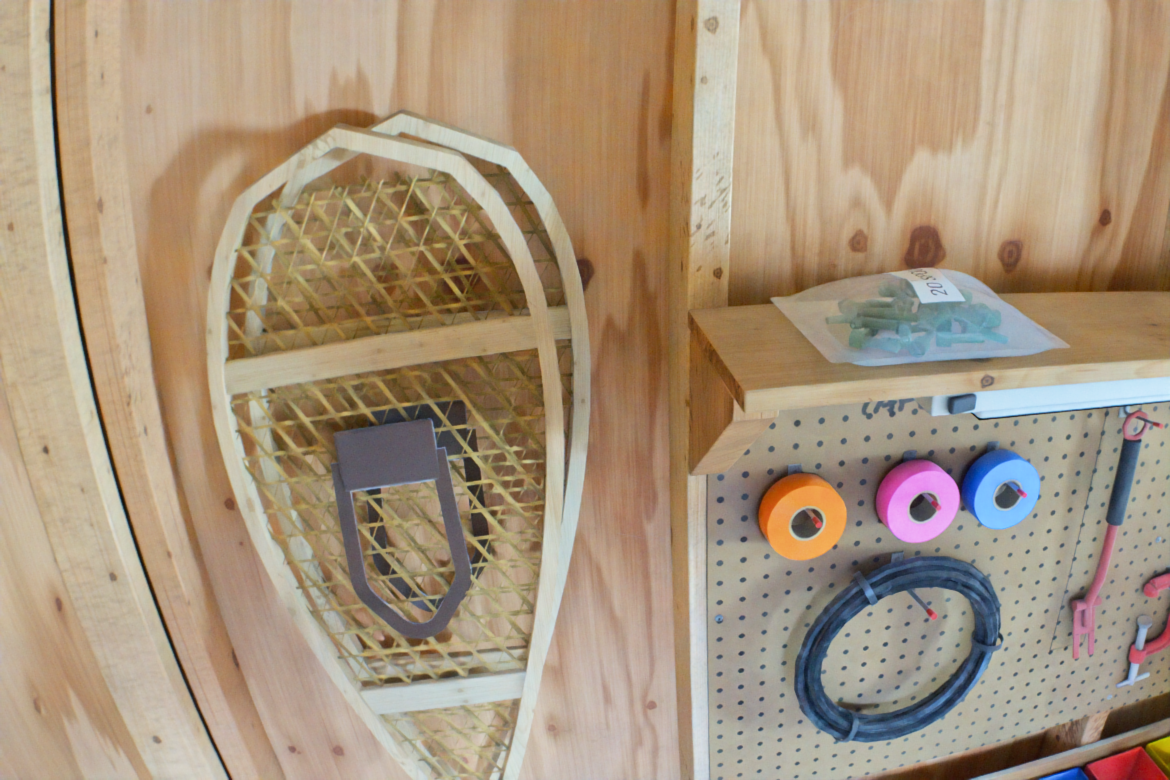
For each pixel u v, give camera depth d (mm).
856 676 1117
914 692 1167
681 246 834
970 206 976
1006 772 1327
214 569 866
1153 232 1072
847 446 954
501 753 998
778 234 921
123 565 700
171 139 656
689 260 813
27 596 596
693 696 1056
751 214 902
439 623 864
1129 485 1068
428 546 950
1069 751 1367
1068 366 767
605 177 835
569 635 1066
